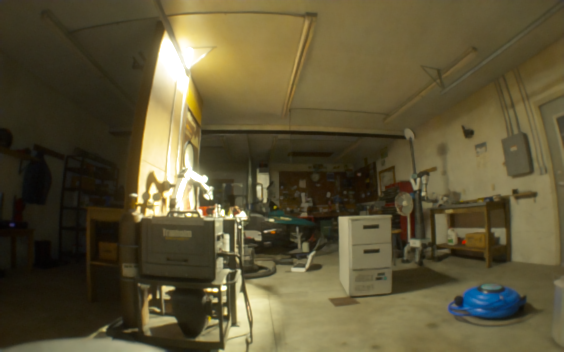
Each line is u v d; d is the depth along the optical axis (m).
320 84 3.355
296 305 2.074
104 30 1.951
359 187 8.200
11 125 2.063
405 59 2.632
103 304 1.678
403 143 5.538
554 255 1.802
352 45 2.469
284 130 4.888
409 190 4.993
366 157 7.702
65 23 1.705
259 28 2.230
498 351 0.836
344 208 7.777
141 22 1.958
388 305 1.874
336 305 2.038
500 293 1.244
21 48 1.813
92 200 3.599
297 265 3.690
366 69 2.926
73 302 1.561
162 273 1.198
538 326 0.894
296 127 4.931
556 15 1.342
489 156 2.996
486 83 2.886
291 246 5.623
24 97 2.232
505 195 2.661
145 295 1.277
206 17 2.025
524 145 2.267
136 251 1.275
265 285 2.766
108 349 0.319
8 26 1.450
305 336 1.451
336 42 2.436
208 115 4.367
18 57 1.933
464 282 2.096
